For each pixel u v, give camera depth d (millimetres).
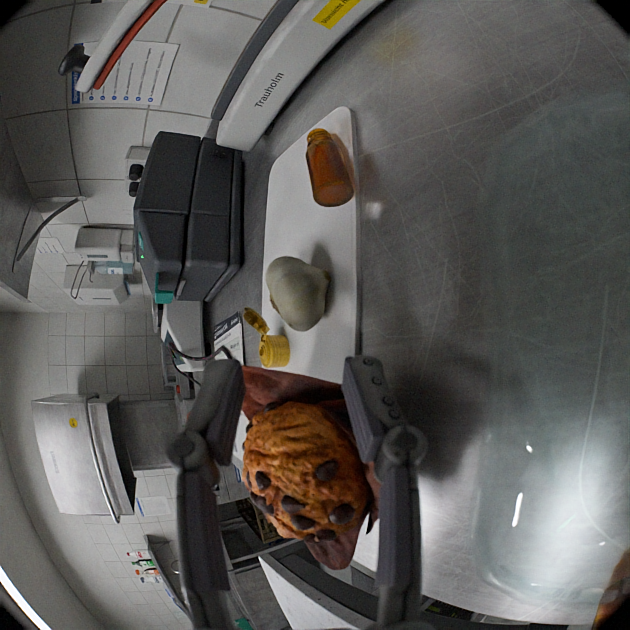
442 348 104
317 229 176
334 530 79
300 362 193
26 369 1134
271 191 242
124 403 1580
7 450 768
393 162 122
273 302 154
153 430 1665
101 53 83
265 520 1464
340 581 165
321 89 177
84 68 88
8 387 960
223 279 332
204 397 71
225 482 1329
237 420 78
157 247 245
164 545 1422
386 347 131
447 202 99
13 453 809
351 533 89
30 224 368
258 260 272
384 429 65
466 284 94
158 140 257
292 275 138
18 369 1074
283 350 202
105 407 1046
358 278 146
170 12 128
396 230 125
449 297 101
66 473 764
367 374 81
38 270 738
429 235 108
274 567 212
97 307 1524
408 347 120
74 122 248
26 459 894
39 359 1243
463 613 360
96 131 305
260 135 260
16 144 177
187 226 277
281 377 121
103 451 964
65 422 864
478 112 75
